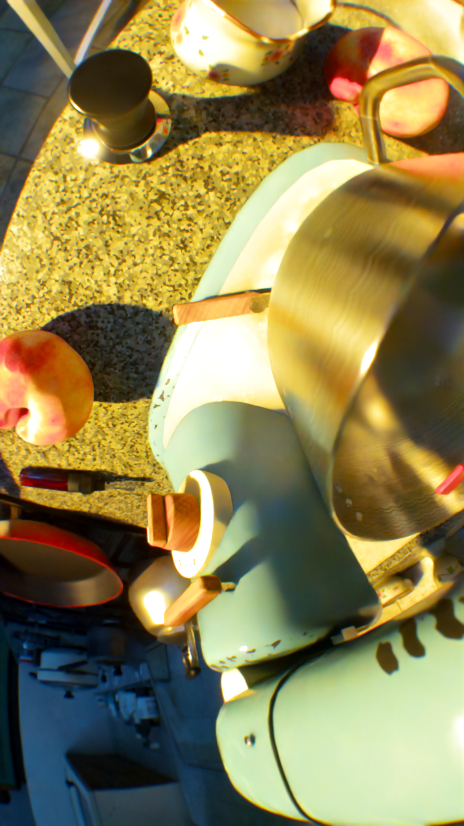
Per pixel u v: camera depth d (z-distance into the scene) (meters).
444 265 0.183
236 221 0.185
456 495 0.171
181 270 0.222
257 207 0.177
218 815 0.309
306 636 0.128
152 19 0.090
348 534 0.123
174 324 0.247
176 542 0.188
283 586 0.149
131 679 0.836
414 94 0.105
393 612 0.358
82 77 0.069
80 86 0.071
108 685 1.004
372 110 0.084
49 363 0.179
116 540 0.476
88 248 0.192
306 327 0.099
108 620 0.650
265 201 0.175
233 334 0.226
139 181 0.173
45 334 0.190
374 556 0.361
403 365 0.232
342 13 0.097
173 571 0.430
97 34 0.409
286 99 0.153
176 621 0.163
